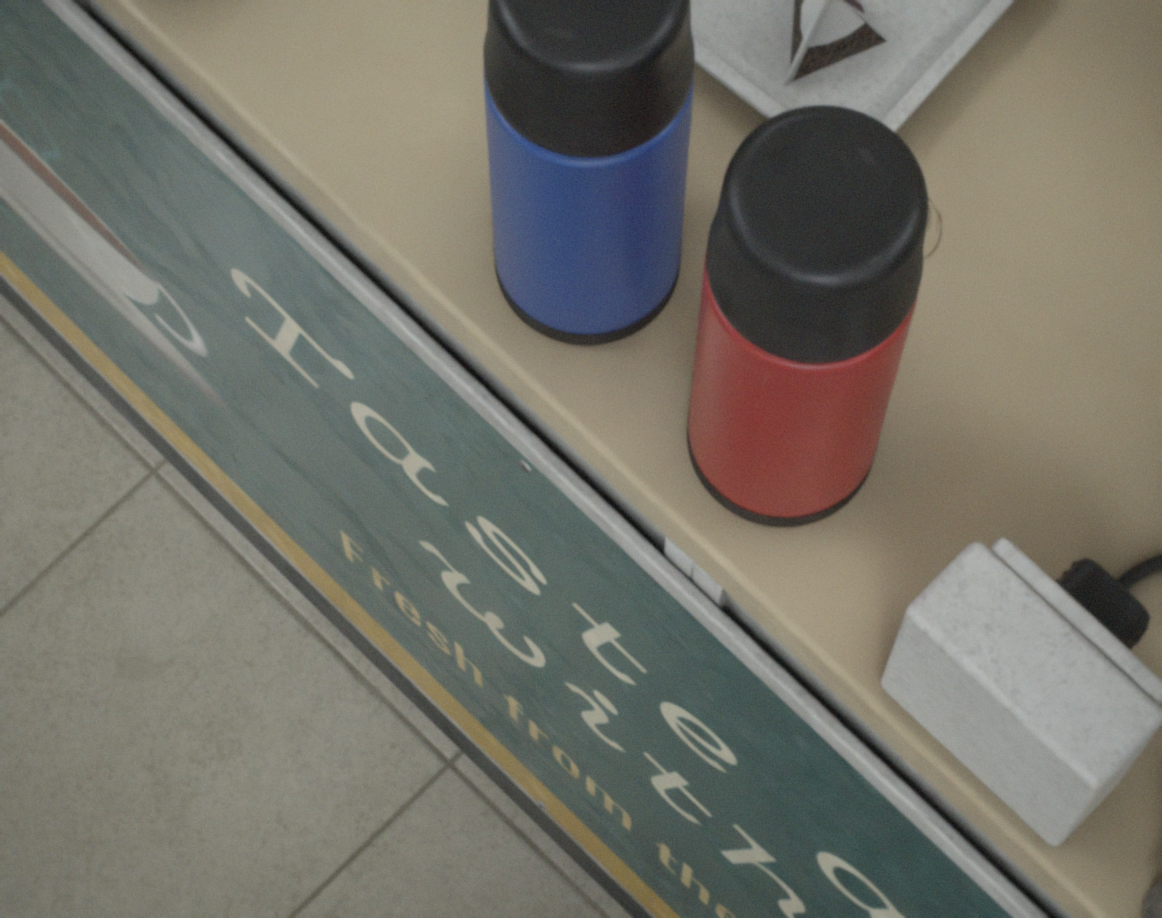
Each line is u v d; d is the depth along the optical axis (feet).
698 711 4.505
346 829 6.665
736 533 3.926
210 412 5.850
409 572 5.466
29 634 6.811
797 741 4.176
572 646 4.854
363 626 6.301
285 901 6.610
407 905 6.609
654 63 3.307
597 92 3.316
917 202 3.226
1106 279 4.046
